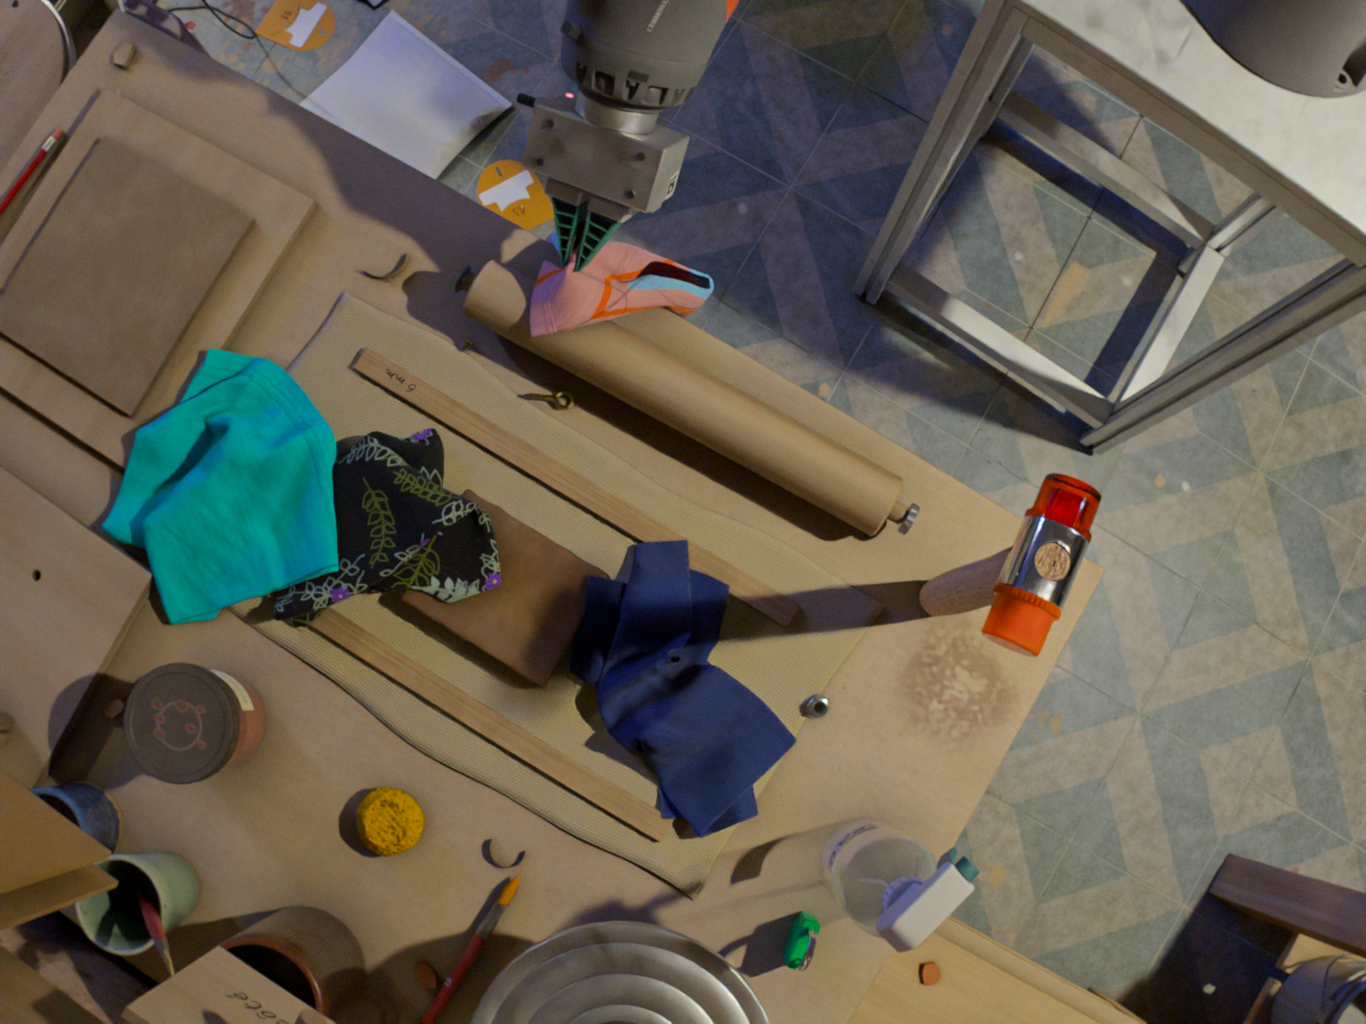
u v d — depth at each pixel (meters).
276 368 0.987
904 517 0.943
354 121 1.937
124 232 0.989
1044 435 1.886
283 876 0.938
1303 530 1.867
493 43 1.971
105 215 0.991
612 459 0.983
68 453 0.983
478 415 0.981
